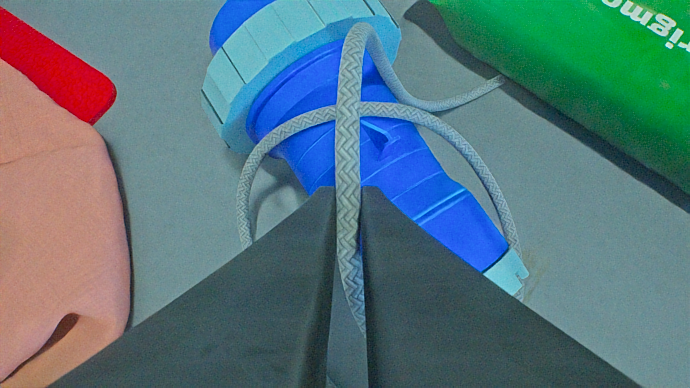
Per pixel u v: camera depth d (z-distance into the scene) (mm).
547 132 228
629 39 185
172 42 251
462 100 227
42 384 186
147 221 214
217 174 222
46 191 200
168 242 210
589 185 217
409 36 250
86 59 248
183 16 258
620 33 186
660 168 201
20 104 222
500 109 233
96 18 259
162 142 229
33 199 199
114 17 259
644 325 194
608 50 186
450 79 240
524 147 225
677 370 187
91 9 261
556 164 221
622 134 201
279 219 213
